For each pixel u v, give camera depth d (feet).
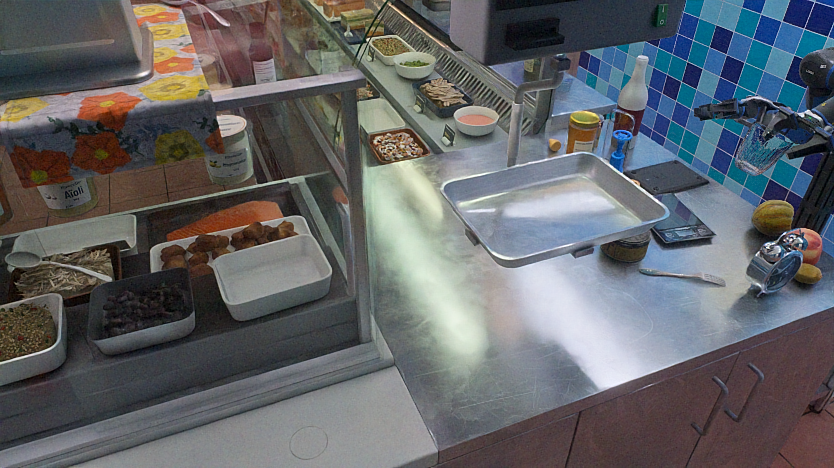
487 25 2.836
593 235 3.707
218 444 3.394
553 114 6.475
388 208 5.296
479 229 3.760
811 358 4.687
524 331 4.095
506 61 2.977
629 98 5.822
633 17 3.116
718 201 5.374
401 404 3.612
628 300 4.340
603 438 4.077
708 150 9.971
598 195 4.071
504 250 3.589
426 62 8.045
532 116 6.473
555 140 6.072
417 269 4.624
